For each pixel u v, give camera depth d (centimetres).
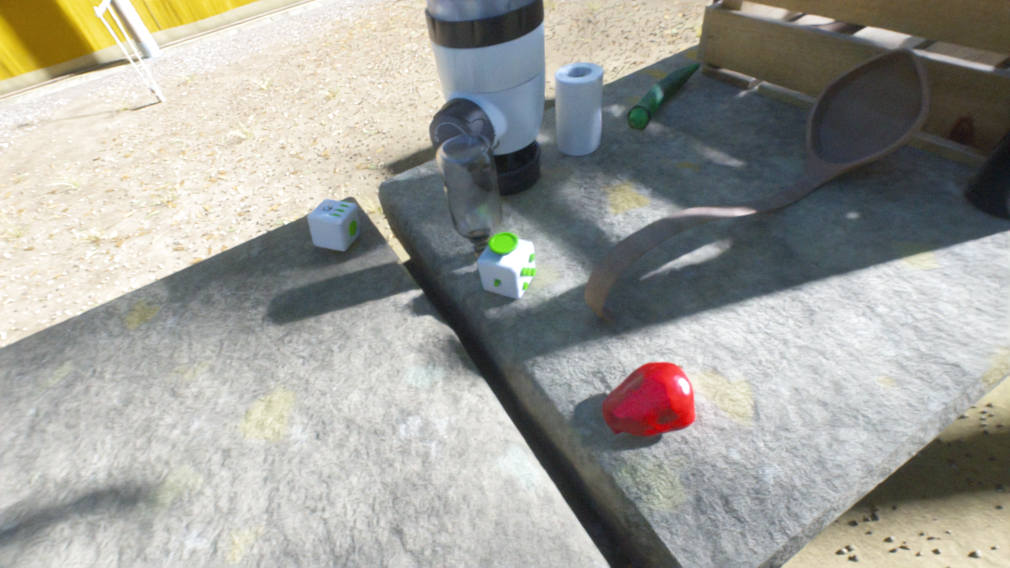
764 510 23.2
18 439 33.1
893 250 33.0
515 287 33.9
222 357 35.5
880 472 24.4
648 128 48.5
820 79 43.9
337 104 237.5
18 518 28.9
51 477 30.6
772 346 29.3
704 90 52.1
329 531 25.6
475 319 35.7
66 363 37.5
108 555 26.5
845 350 28.4
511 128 38.4
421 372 31.8
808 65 44.2
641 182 42.5
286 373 33.5
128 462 30.5
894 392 26.3
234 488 28.1
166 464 29.9
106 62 347.1
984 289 29.8
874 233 34.3
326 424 30.2
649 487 24.7
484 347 36.2
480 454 27.3
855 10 39.1
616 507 25.4
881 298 30.5
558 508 24.8
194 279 42.5
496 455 27.1
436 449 27.9
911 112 35.2
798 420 26.0
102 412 33.6
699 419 26.8
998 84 34.0
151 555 26.2
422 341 33.7
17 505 29.5
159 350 37.0
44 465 31.3
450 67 35.5
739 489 24.1
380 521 25.6
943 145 38.4
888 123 36.3
